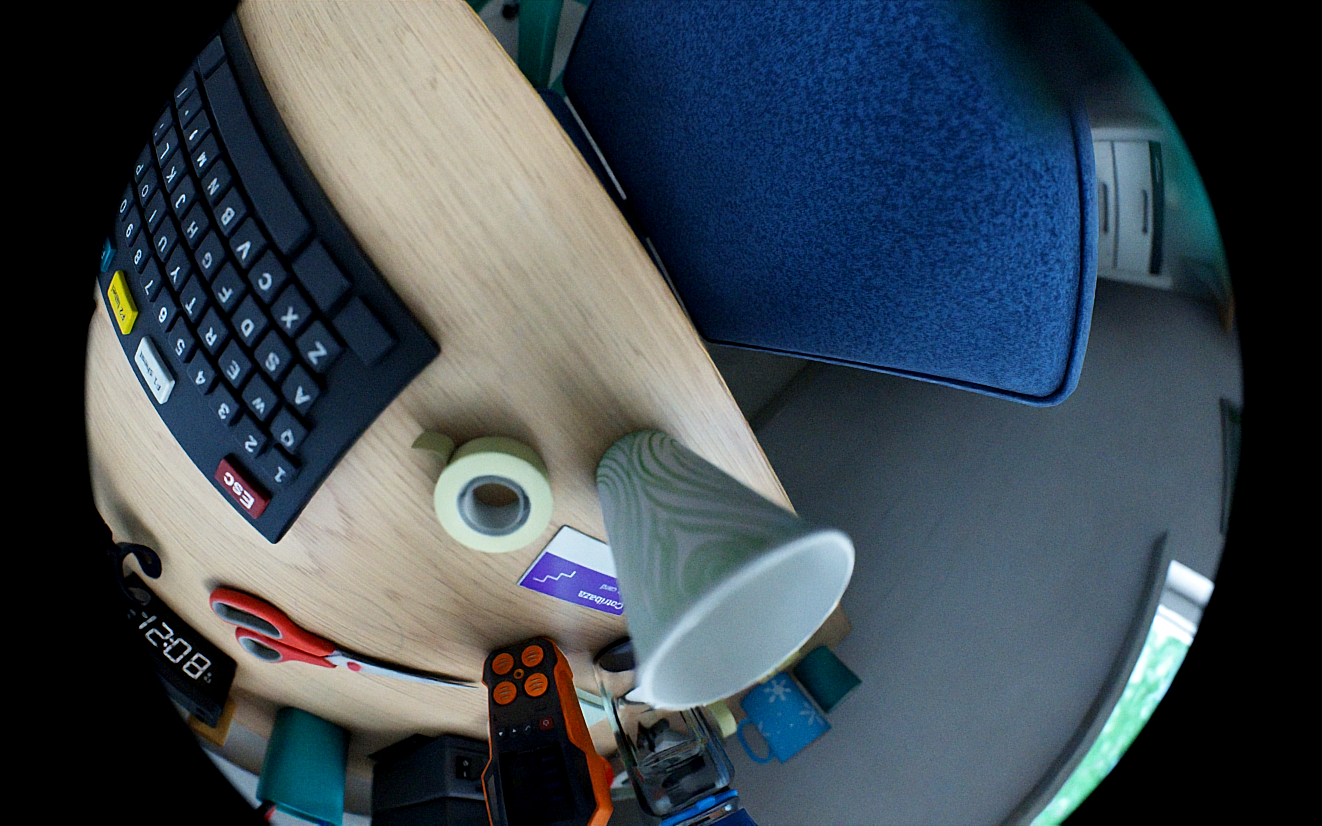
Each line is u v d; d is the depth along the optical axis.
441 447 0.117
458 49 0.078
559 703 0.135
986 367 0.148
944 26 0.054
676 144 0.233
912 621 0.442
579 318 0.140
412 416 0.119
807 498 0.815
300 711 0.102
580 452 0.158
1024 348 0.118
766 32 0.113
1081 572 0.261
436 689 0.159
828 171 0.161
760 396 1.175
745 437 0.200
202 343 0.052
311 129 0.063
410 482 0.125
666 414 0.172
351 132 0.073
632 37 0.169
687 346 0.166
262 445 0.073
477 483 0.123
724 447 0.195
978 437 0.607
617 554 0.103
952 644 0.362
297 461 0.085
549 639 0.185
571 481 0.160
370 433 0.112
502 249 0.118
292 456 0.083
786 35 0.107
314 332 0.078
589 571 0.179
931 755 0.239
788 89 0.135
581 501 0.166
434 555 0.138
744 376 1.118
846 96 0.115
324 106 0.061
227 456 0.064
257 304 0.063
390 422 0.115
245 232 0.053
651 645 0.062
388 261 0.099
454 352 0.121
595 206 0.128
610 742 0.277
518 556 0.159
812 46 0.104
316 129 0.064
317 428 0.088
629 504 0.112
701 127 0.205
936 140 0.095
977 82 0.062
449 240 0.107
